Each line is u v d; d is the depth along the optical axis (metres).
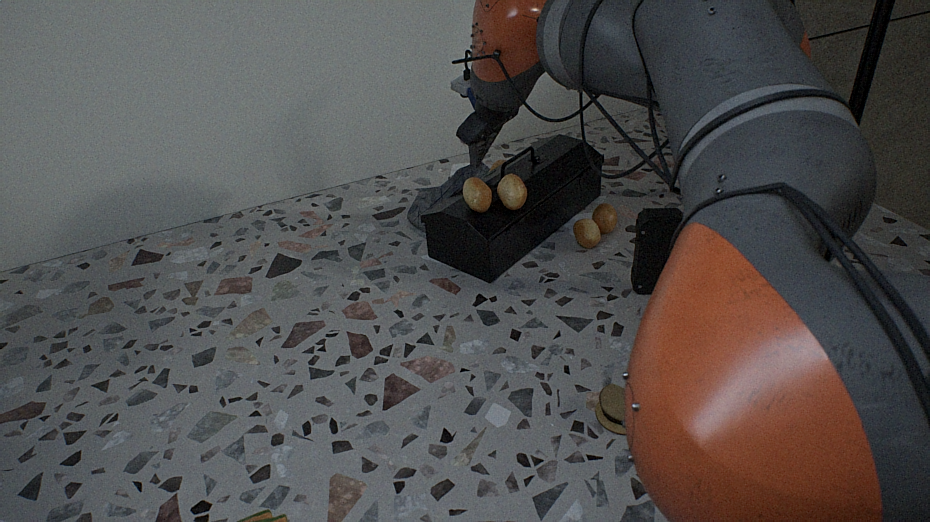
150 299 1.161
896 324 0.331
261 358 1.019
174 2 1.156
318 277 1.183
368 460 0.850
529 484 0.806
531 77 1.014
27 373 1.025
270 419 0.917
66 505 0.823
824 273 0.369
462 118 1.498
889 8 1.097
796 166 0.442
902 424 0.309
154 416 0.935
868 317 0.337
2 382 1.012
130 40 1.158
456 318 1.067
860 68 1.160
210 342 1.057
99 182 1.254
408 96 1.419
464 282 1.143
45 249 1.274
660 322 0.393
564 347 0.997
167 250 1.287
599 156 1.296
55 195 1.234
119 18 1.135
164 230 1.350
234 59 1.242
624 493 0.787
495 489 0.803
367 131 1.421
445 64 1.417
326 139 1.393
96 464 0.873
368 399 0.936
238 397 0.955
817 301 0.350
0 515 0.818
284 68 1.287
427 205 1.286
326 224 1.328
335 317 1.089
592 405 0.901
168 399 0.961
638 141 1.541
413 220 1.292
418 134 1.473
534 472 0.819
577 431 0.867
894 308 0.339
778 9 0.605
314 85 1.326
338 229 1.310
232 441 0.890
